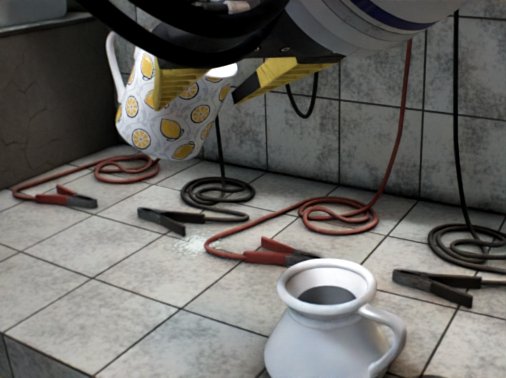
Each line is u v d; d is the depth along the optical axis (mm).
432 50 951
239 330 675
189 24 138
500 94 924
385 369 588
